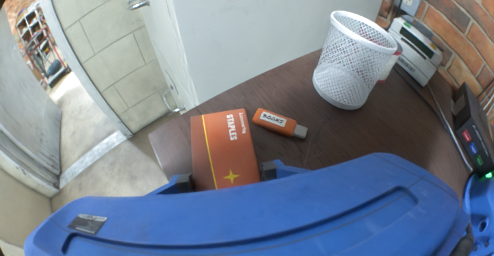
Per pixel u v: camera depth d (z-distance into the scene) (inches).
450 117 8.33
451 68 10.20
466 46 6.56
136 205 2.67
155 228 2.10
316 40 12.91
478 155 5.03
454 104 9.24
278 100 8.32
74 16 13.45
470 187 4.57
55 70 53.32
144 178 34.70
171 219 2.33
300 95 8.52
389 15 14.71
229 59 9.43
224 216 2.38
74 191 30.30
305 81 9.07
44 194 24.36
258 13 8.05
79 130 40.83
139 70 30.57
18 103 16.31
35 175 19.96
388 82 9.60
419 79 9.57
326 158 6.79
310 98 8.44
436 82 10.75
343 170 3.15
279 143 7.15
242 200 2.76
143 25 24.43
